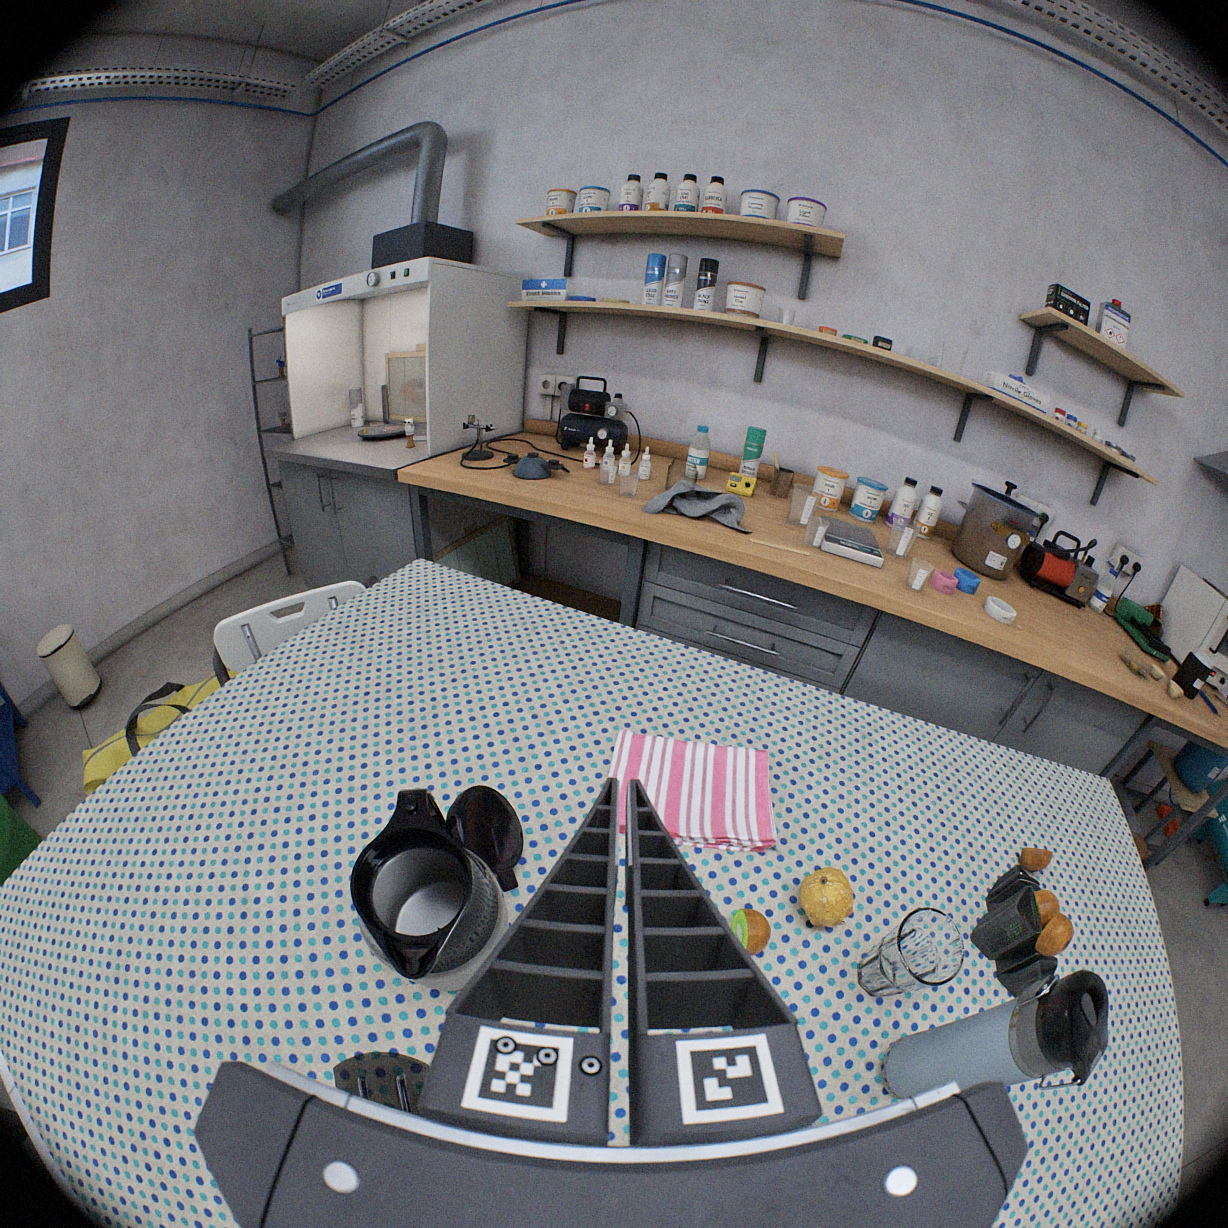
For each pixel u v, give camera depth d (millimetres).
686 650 852
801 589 1016
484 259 1470
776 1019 67
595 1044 60
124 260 745
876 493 1252
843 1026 312
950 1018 294
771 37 616
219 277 1315
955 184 743
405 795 349
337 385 1716
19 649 808
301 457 1392
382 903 346
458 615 860
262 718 556
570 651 810
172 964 224
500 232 1384
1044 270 757
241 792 443
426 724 619
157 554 1612
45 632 968
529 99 995
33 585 869
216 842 372
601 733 655
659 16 647
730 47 690
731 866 489
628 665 796
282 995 261
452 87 989
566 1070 53
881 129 730
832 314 1179
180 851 339
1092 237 583
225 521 2018
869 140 774
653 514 1078
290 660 676
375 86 995
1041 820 528
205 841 366
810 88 719
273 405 2063
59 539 985
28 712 857
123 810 338
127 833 316
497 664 755
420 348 1636
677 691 752
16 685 789
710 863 491
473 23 738
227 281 1375
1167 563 938
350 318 1602
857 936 405
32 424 660
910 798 584
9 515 662
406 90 1010
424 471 1226
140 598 1554
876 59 546
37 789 663
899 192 849
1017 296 860
